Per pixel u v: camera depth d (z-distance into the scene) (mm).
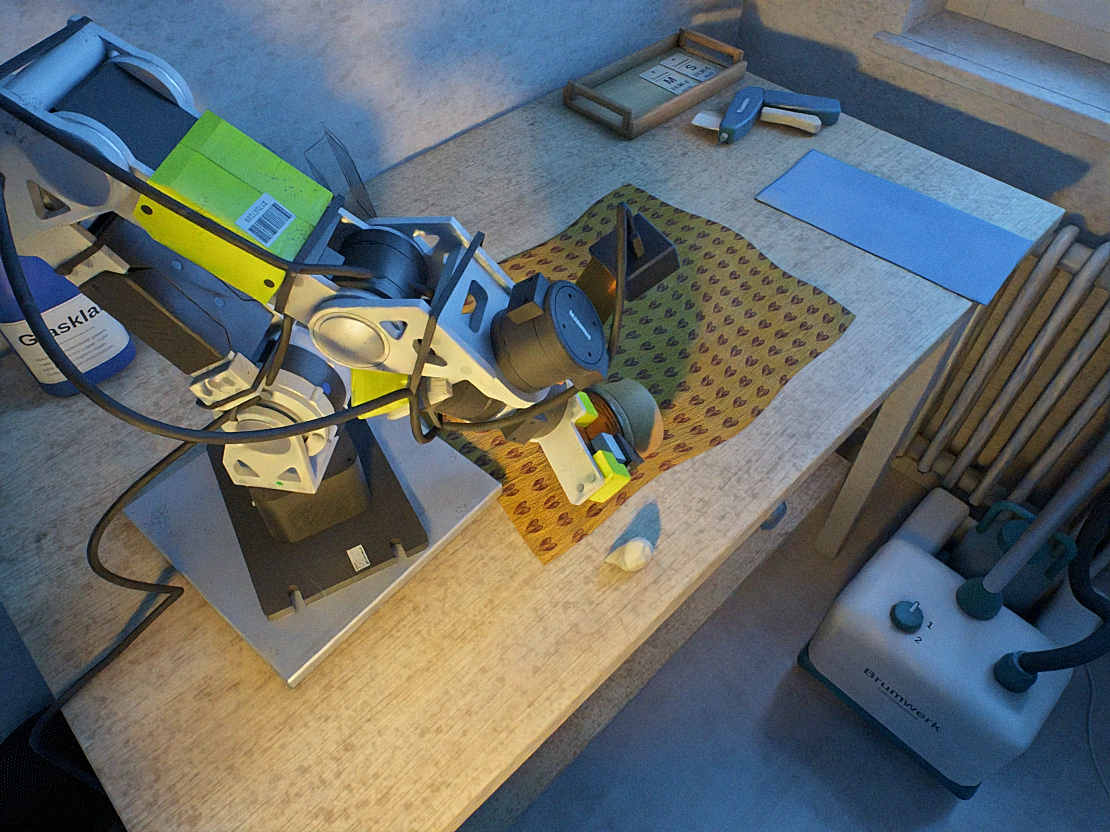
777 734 1285
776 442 695
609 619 586
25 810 1051
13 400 724
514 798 1000
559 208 920
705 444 692
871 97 1257
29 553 620
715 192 942
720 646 1382
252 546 599
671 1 1198
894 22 1169
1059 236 1064
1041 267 1079
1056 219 911
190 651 568
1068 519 1411
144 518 625
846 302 815
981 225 896
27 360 685
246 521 613
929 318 800
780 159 989
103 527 467
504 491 659
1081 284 1052
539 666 562
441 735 531
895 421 1191
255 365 500
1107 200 1088
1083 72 1099
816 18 1253
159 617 585
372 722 536
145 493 642
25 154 365
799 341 776
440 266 478
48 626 580
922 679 1088
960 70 1109
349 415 406
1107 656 1373
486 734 531
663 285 831
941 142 1214
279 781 511
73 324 684
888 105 1244
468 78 1000
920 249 869
